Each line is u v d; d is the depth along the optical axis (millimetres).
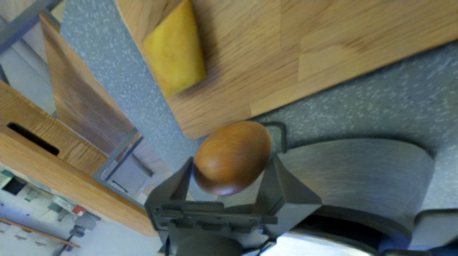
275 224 99
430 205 271
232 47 175
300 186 104
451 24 122
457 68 145
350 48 148
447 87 157
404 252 170
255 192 246
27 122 529
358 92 181
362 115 198
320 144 229
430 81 157
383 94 176
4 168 1174
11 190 1258
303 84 181
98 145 1029
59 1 523
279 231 128
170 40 166
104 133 900
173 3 161
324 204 188
